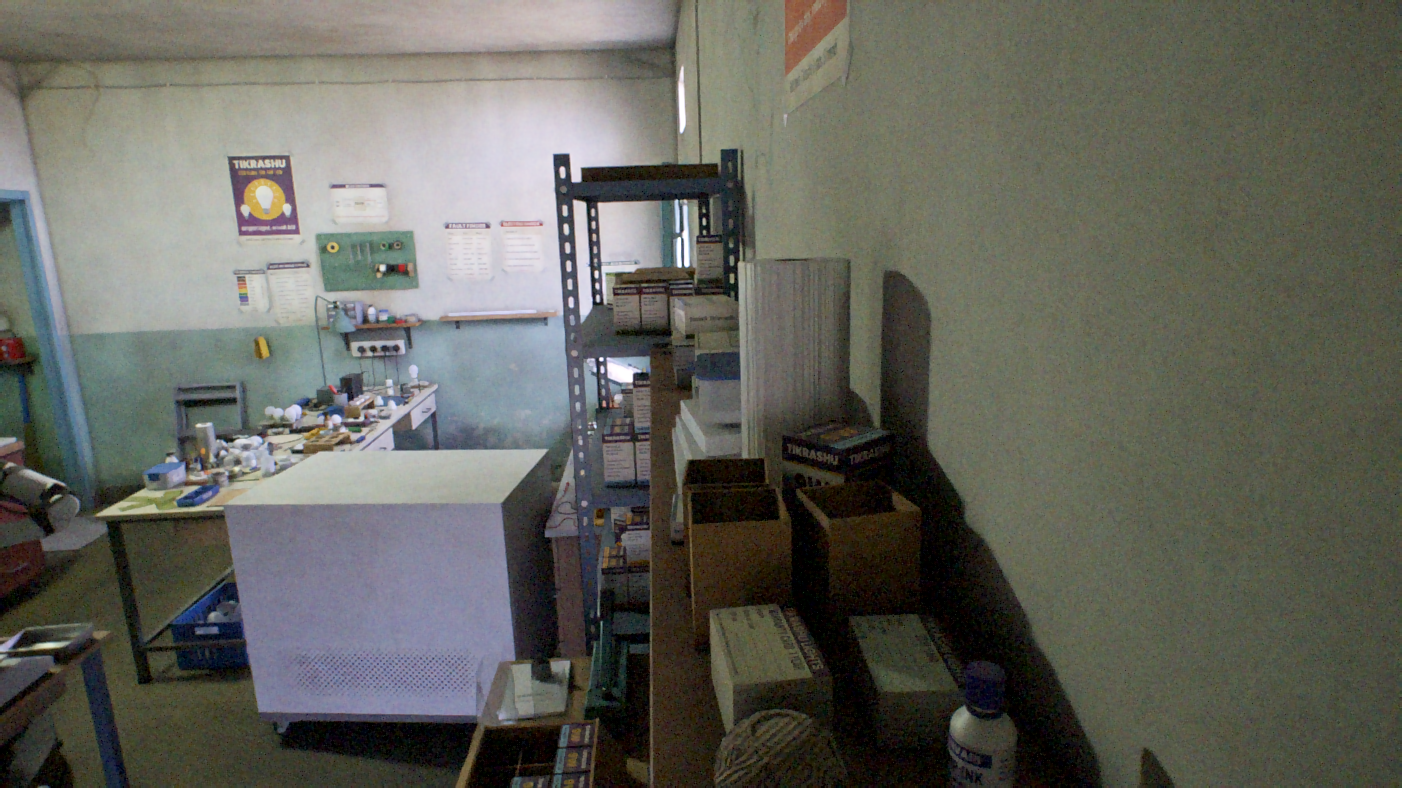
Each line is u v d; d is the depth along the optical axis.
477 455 3.209
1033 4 0.426
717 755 0.399
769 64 1.322
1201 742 0.317
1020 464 0.466
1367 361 0.236
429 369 5.548
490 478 2.917
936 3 0.565
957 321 0.552
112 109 5.073
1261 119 0.272
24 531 2.382
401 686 2.844
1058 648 0.430
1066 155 0.399
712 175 2.047
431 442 5.659
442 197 5.311
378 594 2.770
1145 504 0.347
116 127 5.097
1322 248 0.250
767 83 1.352
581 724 1.494
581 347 1.817
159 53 4.870
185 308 5.360
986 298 0.503
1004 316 0.478
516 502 2.824
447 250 5.385
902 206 0.661
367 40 4.705
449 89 5.171
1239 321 0.286
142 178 5.171
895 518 0.541
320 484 2.911
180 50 4.807
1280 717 0.275
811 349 0.686
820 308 0.681
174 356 5.423
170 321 5.372
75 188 5.158
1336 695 0.252
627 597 2.105
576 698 1.788
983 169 0.499
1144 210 0.338
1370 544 0.237
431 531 2.704
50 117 5.060
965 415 0.546
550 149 5.288
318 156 5.208
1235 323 0.288
